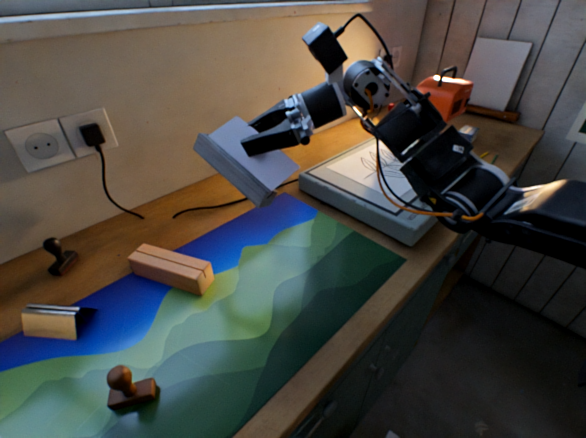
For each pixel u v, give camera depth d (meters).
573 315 1.404
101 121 0.608
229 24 0.717
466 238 0.937
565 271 1.349
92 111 0.589
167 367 0.424
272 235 0.653
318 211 0.723
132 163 0.698
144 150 0.705
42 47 0.503
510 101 1.222
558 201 0.288
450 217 0.371
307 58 0.939
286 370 0.421
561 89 1.094
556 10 1.017
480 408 1.183
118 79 0.604
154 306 0.507
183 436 0.357
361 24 1.046
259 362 0.430
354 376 0.622
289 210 0.726
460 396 1.220
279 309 0.502
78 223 0.669
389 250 0.614
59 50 0.520
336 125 1.181
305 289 0.535
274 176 0.429
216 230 0.667
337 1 1.017
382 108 1.350
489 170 0.385
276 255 0.604
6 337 0.460
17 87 0.502
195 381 0.409
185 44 0.667
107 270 0.574
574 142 1.132
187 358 0.435
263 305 0.509
